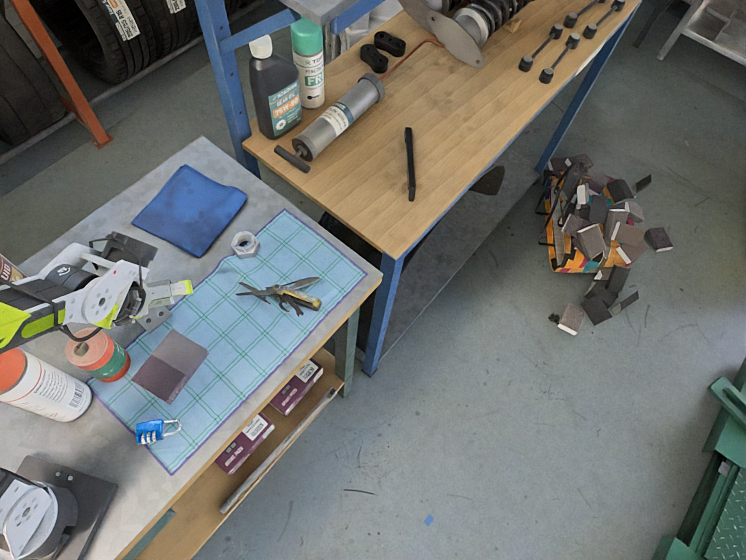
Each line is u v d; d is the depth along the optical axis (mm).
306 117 1161
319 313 894
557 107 2459
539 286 1985
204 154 1039
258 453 1413
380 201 1067
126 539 712
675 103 2538
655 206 2219
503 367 1818
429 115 1194
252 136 1122
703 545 1506
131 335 850
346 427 1677
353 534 1532
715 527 1520
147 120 2221
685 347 1911
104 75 2111
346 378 1512
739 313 1999
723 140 2443
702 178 2317
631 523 1608
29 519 614
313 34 1001
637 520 1613
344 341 1210
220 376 828
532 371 1819
